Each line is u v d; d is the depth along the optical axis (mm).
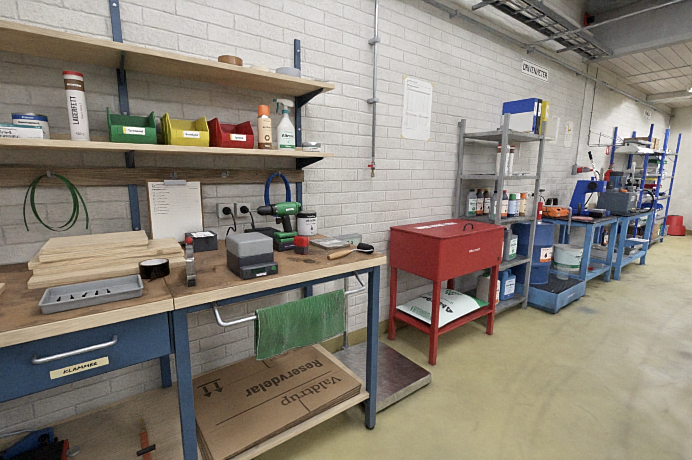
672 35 3318
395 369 1959
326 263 1300
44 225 1251
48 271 1063
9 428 1318
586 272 3316
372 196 2284
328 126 1994
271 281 1123
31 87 1217
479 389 1907
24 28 981
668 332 2613
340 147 2068
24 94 1209
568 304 3145
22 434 1310
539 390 1904
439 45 2464
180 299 957
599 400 1826
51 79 1245
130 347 924
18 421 1331
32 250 1283
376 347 1540
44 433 1247
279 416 1377
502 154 2438
